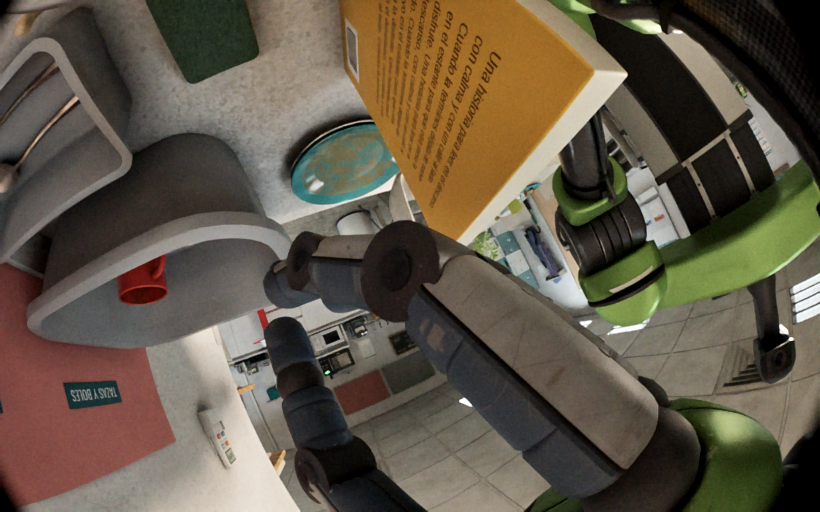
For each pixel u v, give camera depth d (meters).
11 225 0.082
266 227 0.206
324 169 0.392
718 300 1.411
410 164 0.192
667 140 0.295
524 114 0.074
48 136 0.098
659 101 0.282
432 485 1.671
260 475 0.565
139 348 0.355
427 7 0.087
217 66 0.157
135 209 0.170
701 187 0.262
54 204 0.110
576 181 0.281
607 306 0.334
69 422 0.123
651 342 1.850
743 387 0.534
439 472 1.830
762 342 0.124
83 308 0.209
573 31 0.050
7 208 0.080
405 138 0.180
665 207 2.213
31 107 0.061
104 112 0.096
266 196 0.406
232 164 0.252
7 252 0.076
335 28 0.200
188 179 0.194
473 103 0.096
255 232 0.201
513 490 1.231
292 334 0.097
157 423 0.307
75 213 0.158
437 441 2.441
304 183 0.390
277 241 0.234
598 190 0.270
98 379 0.217
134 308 0.329
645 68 0.277
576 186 0.289
